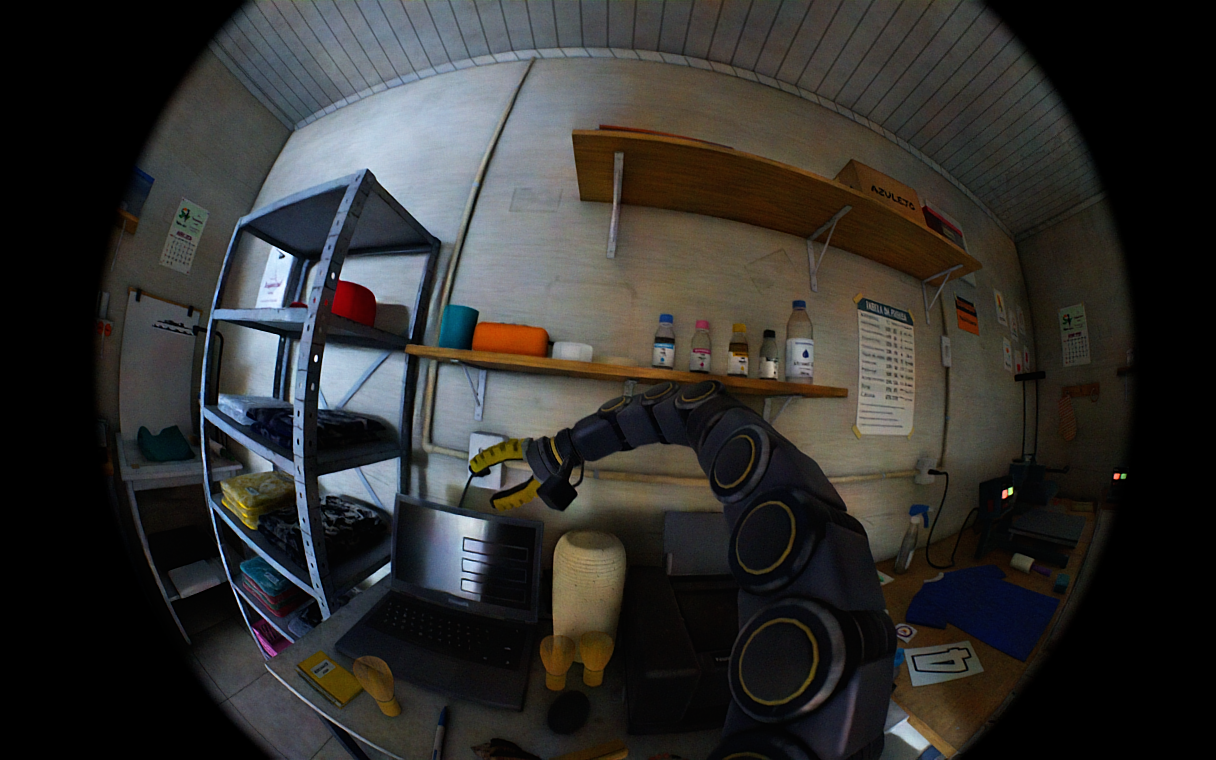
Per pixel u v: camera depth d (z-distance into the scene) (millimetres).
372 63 692
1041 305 732
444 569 503
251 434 380
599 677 353
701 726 235
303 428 367
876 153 872
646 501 729
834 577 80
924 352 785
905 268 779
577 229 792
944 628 270
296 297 750
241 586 317
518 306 769
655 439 320
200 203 411
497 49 820
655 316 773
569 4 623
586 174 681
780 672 62
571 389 752
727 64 851
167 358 385
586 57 879
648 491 732
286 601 398
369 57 649
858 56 561
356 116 853
